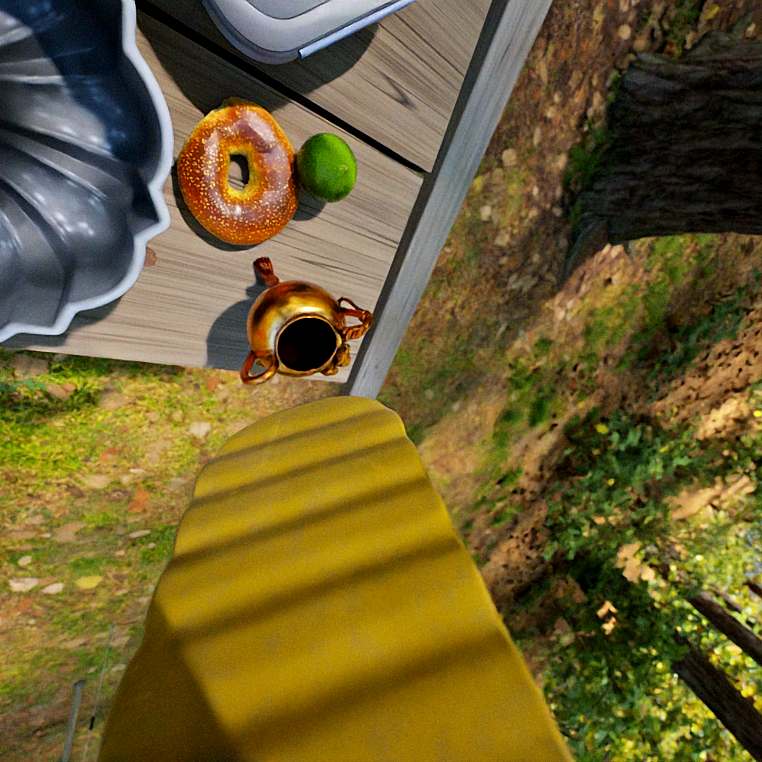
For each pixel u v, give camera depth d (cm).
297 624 8.1
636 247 189.6
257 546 10.2
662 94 120.1
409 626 7.6
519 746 5.7
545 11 96.0
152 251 29.1
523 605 516.5
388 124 32.0
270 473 13.2
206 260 31.3
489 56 95.7
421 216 113.0
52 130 22.4
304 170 27.3
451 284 144.5
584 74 120.9
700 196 120.2
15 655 145.6
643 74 122.3
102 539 134.2
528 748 5.7
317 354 33.2
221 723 6.8
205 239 30.4
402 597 8.2
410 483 11.4
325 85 28.4
